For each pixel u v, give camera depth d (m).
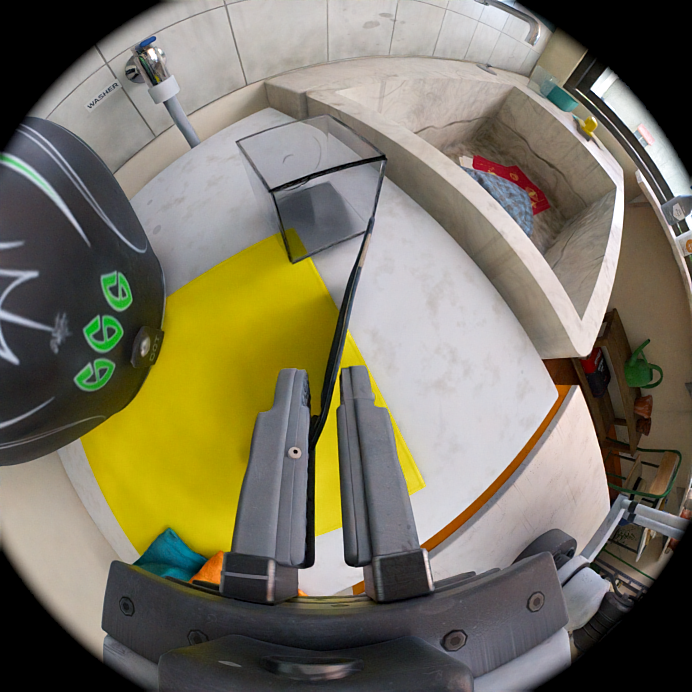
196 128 0.205
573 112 0.257
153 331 0.138
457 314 0.181
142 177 0.210
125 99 0.082
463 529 0.222
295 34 0.117
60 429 0.062
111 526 0.149
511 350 0.179
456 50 0.192
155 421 0.163
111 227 0.076
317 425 0.092
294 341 0.172
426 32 0.141
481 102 0.293
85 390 0.077
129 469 0.156
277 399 0.077
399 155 0.182
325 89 0.182
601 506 0.211
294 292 0.176
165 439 0.161
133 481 0.155
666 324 0.349
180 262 0.183
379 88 0.200
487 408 0.173
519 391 0.175
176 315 0.173
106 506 0.152
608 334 0.638
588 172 0.263
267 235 0.186
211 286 0.175
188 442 0.162
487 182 0.397
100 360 0.086
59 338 0.054
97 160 0.055
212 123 0.215
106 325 0.086
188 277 0.181
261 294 0.175
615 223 0.179
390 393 0.174
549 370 1.038
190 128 0.175
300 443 0.063
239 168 0.196
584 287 0.180
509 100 0.289
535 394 0.175
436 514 0.163
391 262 0.185
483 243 0.186
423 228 0.189
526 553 0.198
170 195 0.193
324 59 0.184
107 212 0.071
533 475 0.223
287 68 0.179
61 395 0.059
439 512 0.163
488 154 0.457
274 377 0.169
